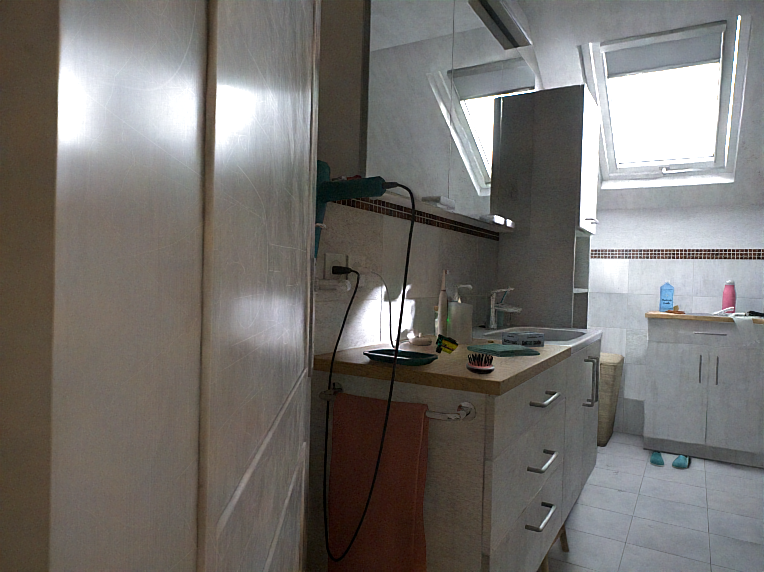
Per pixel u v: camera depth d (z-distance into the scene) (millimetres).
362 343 1512
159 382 211
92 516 159
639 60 2931
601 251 3940
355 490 1114
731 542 2251
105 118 160
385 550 1080
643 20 2660
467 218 1970
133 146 181
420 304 1824
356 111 1218
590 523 2392
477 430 1077
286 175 568
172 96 217
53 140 135
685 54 2828
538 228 2432
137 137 184
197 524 268
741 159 3210
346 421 1129
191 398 254
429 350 1466
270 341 490
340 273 1349
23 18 134
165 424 219
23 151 134
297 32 630
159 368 211
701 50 2786
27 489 136
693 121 3216
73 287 145
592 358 1993
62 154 137
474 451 1080
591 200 2578
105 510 167
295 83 624
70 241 142
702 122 3205
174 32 217
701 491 2804
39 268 135
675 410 3353
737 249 3522
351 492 1122
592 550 2150
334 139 1249
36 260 135
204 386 266
